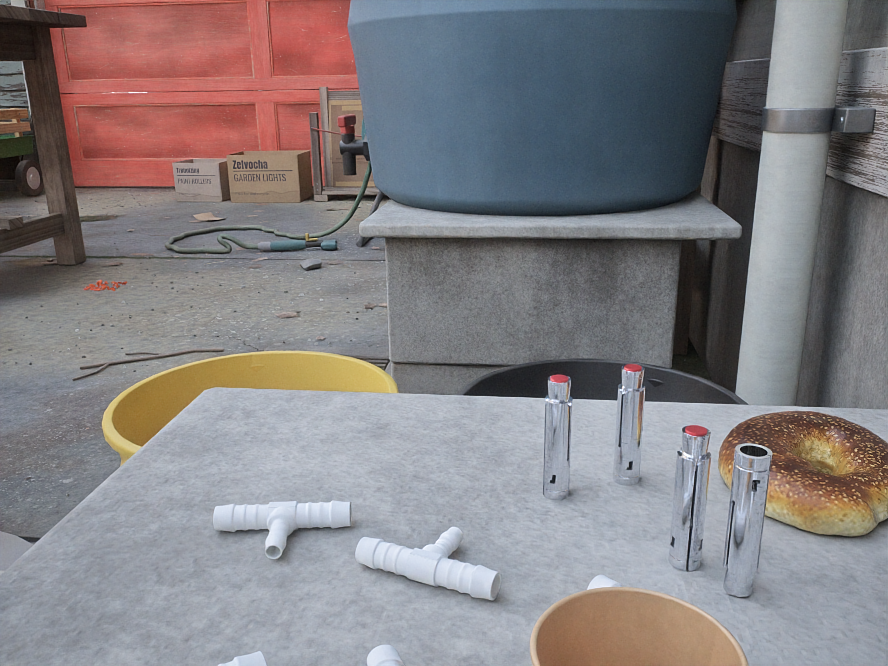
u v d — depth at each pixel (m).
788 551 0.383
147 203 4.105
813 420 0.456
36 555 0.390
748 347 0.960
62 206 2.643
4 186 4.672
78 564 0.382
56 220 2.623
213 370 0.953
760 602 0.346
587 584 0.361
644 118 1.038
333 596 0.355
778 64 0.860
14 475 1.246
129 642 0.328
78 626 0.338
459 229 1.049
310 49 4.337
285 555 0.387
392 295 1.113
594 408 0.552
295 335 1.914
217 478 0.463
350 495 0.442
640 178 1.073
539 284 1.081
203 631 0.334
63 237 2.677
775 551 0.383
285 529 0.392
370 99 1.162
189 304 2.201
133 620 0.342
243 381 0.971
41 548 0.396
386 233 1.063
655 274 1.057
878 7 0.874
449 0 0.988
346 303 2.183
